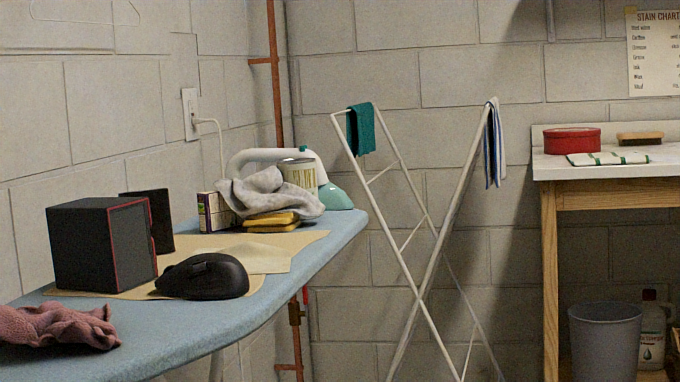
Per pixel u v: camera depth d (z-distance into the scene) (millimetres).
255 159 1725
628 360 2249
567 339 2743
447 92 2696
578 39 2582
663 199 2065
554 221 2134
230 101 2252
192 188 1983
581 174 2061
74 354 826
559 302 2726
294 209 1471
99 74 1556
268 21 2367
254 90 2450
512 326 2774
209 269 1026
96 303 1030
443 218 2766
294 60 2789
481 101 2678
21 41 1297
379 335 2881
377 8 2701
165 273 1053
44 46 1366
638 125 2560
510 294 2758
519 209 2707
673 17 2497
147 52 1761
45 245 1358
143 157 1733
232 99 2268
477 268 2769
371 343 2896
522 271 2737
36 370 779
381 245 2827
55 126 1400
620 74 2567
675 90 2533
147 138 1754
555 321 2175
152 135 1779
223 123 2197
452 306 2808
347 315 2894
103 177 1563
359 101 2764
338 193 1704
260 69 2510
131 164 1679
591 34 2567
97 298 1055
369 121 2460
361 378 2921
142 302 1024
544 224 2141
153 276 1137
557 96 2622
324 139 2810
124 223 1083
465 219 2751
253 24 2454
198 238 1432
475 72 2666
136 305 1011
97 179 1540
